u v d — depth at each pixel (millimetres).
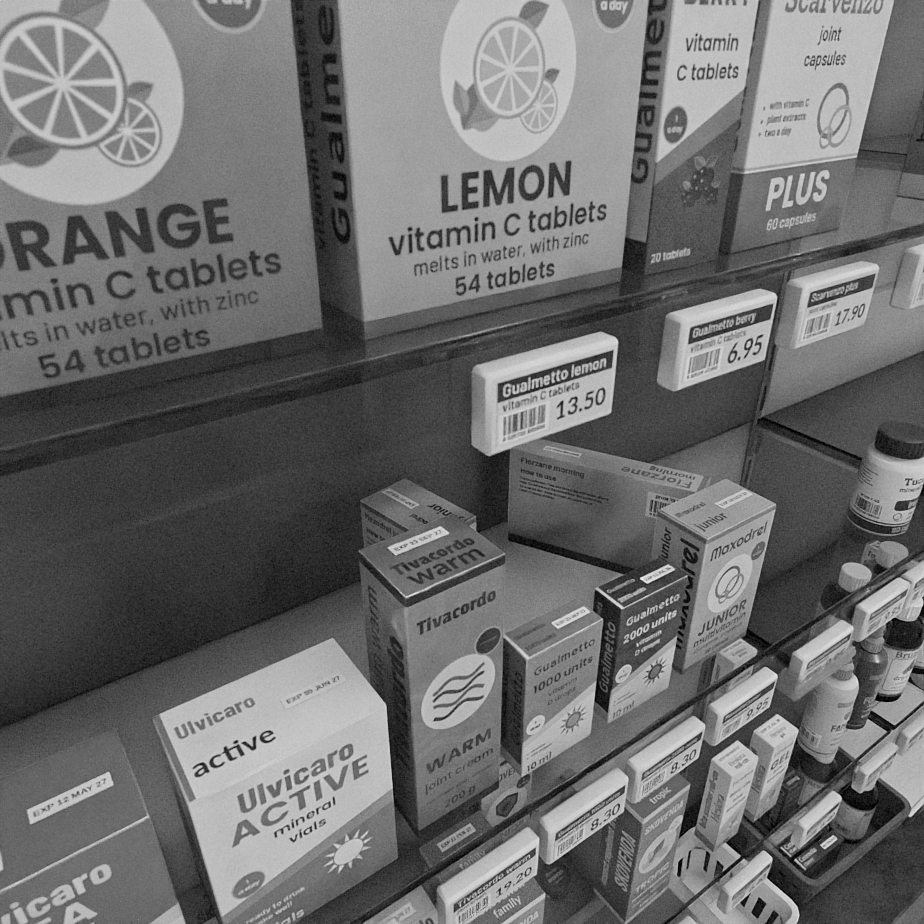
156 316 227
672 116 309
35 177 195
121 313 221
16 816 305
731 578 515
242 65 212
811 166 381
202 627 561
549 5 256
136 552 505
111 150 202
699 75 308
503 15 248
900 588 631
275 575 580
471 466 654
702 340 329
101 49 192
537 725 445
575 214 300
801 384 924
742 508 505
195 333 236
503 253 288
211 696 360
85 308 214
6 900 281
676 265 348
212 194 222
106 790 316
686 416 811
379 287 263
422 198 259
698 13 295
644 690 505
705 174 334
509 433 283
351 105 232
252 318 244
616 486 597
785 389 907
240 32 209
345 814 372
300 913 384
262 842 345
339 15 220
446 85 247
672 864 683
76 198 202
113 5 190
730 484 532
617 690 484
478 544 373
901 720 875
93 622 508
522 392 279
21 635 483
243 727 344
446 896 406
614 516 611
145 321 225
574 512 628
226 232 228
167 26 198
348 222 252
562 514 635
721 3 299
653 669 500
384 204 251
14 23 180
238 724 346
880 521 671
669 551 506
